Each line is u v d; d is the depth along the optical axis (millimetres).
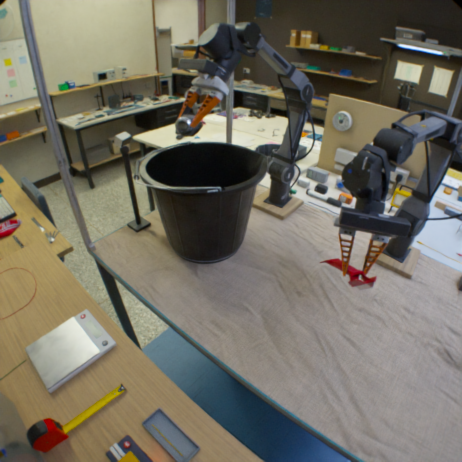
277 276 785
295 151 908
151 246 875
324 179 1555
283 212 1009
